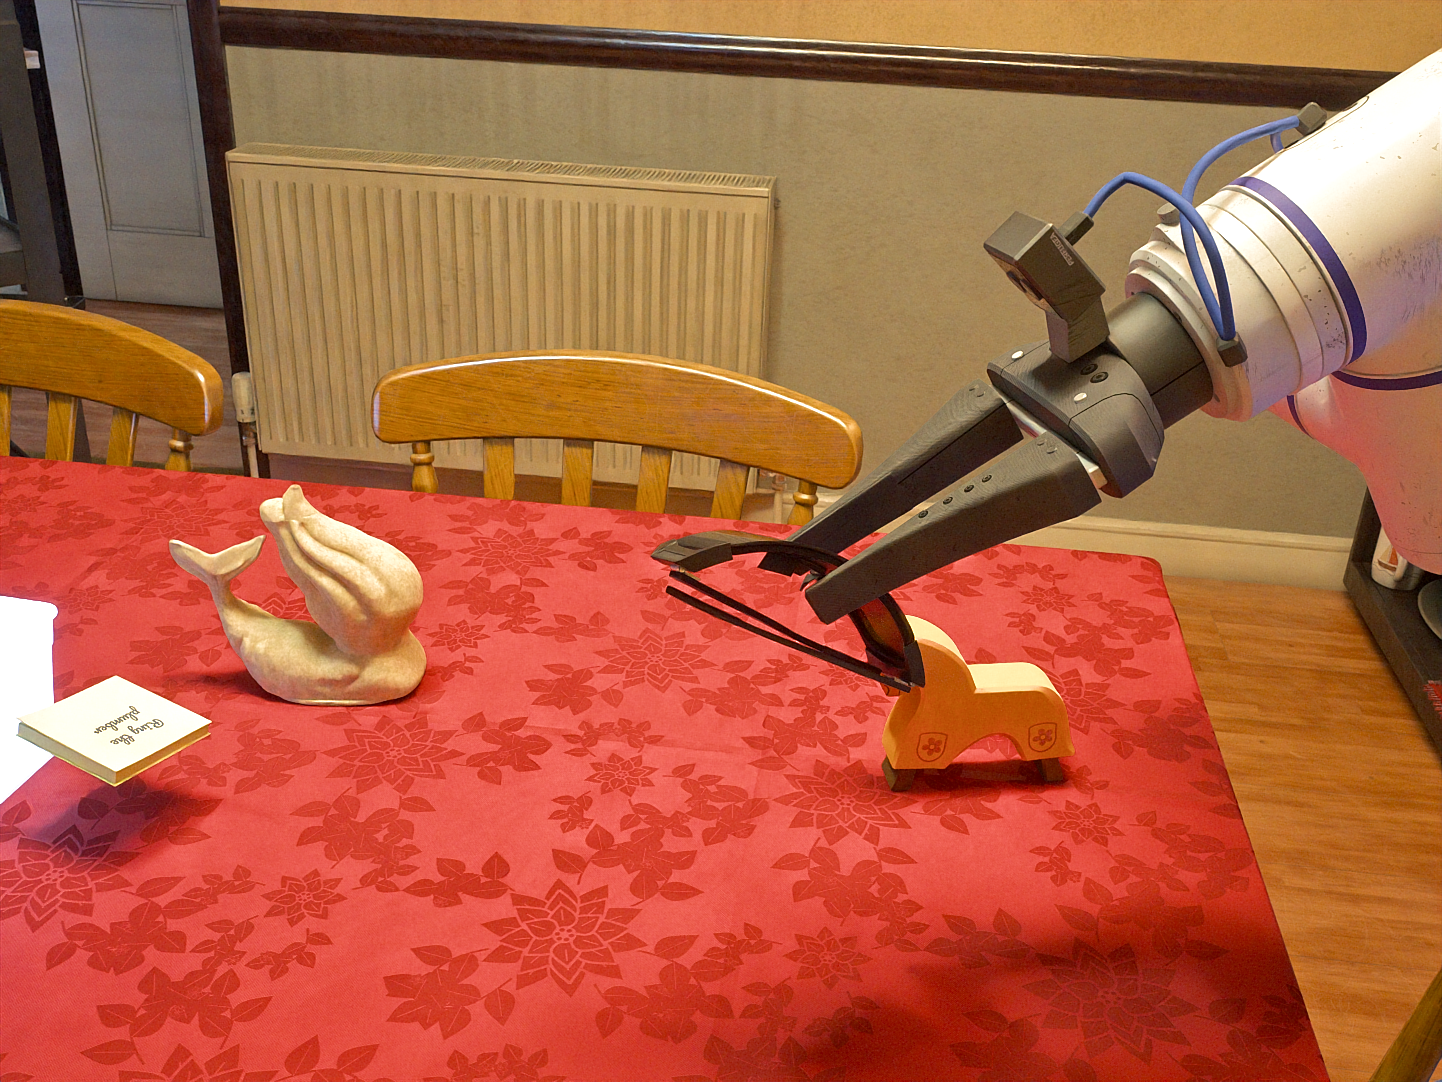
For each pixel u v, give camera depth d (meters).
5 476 1.300
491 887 0.820
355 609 0.955
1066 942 0.798
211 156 2.720
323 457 2.837
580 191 2.538
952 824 0.891
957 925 0.807
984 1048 0.725
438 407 1.376
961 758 0.956
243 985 0.744
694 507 2.913
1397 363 0.650
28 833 0.848
